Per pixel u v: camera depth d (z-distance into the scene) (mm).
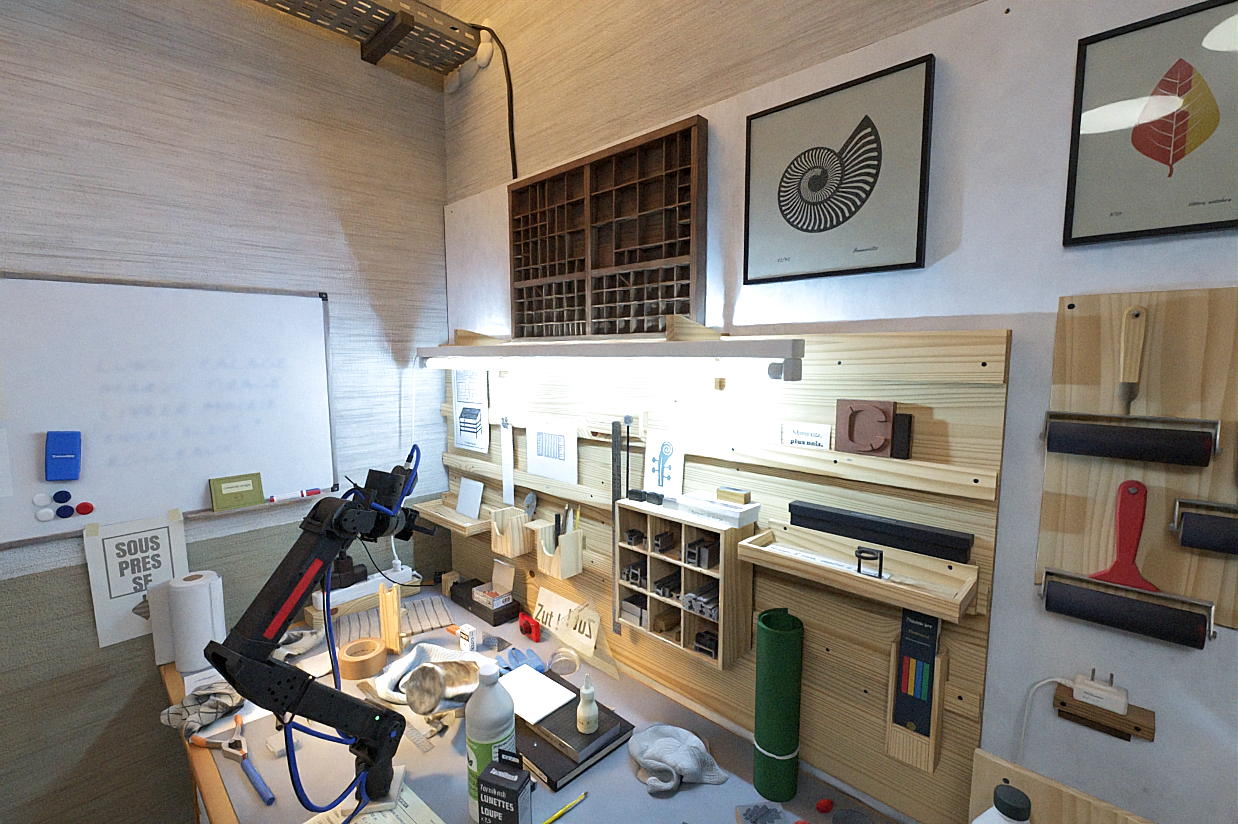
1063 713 761
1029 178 754
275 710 774
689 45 1144
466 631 1429
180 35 1329
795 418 1002
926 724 834
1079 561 741
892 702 861
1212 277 642
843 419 917
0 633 1184
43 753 1246
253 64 1440
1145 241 679
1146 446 652
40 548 1220
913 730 846
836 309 955
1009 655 816
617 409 1286
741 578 1035
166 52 1312
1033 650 795
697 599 1037
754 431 1061
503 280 1641
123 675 1339
